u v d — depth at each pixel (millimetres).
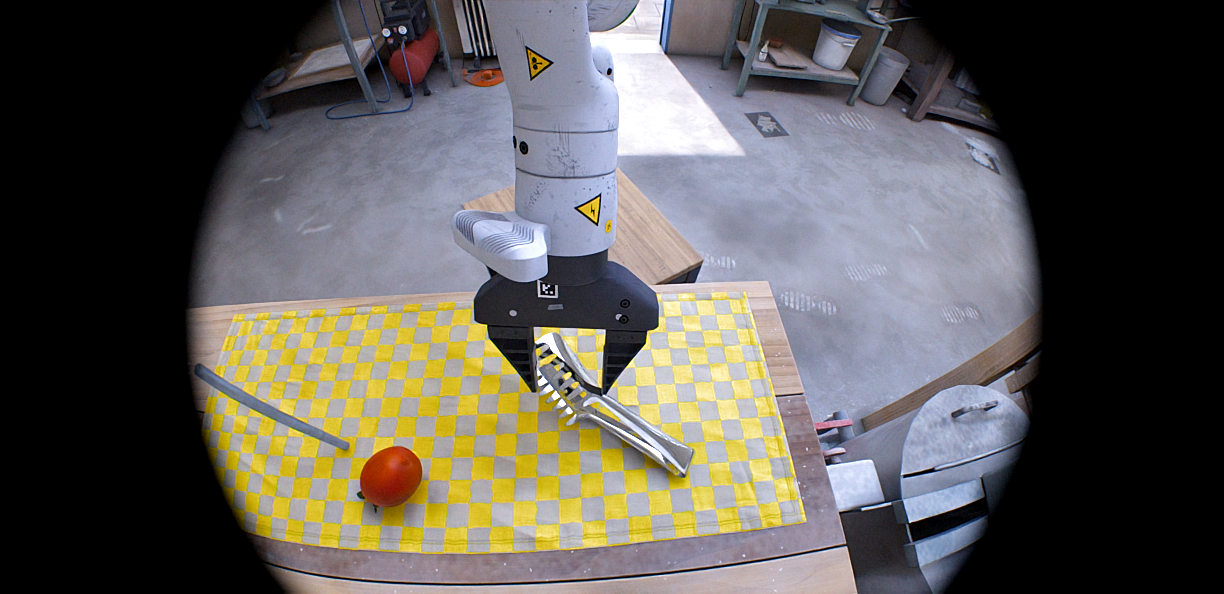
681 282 707
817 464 408
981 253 1790
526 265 212
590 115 212
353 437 401
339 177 1878
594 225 249
